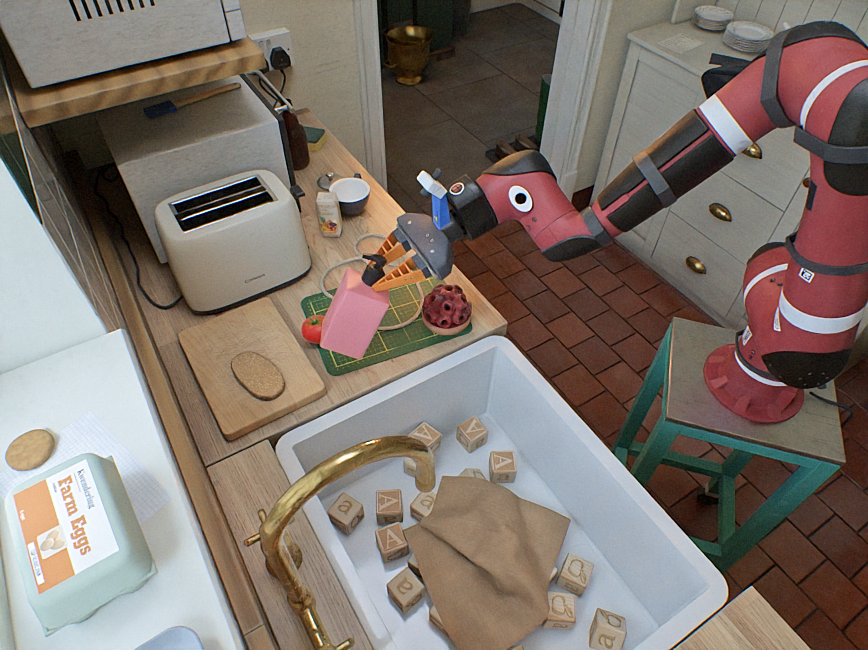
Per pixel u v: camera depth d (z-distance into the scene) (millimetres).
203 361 1085
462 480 1154
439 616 1000
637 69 2238
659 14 2256
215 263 1105
